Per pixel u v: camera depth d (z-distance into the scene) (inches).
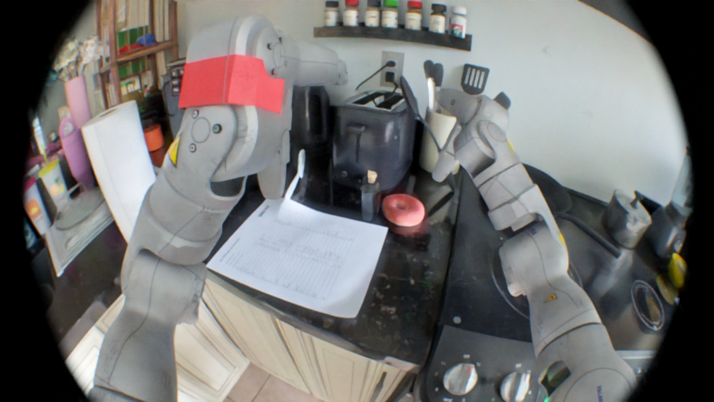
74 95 17.45
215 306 24.05
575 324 5.04
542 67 21.49
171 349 5.11
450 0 21.75
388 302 14.74
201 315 24.43
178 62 21.23
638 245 17.45
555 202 23.35
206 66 4.32
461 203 23.03
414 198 21.95
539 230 8.56
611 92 18.09
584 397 2.86
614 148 21.07
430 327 13.30
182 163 4.69
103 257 14.40
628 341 9.12
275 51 4.98
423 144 27.46
